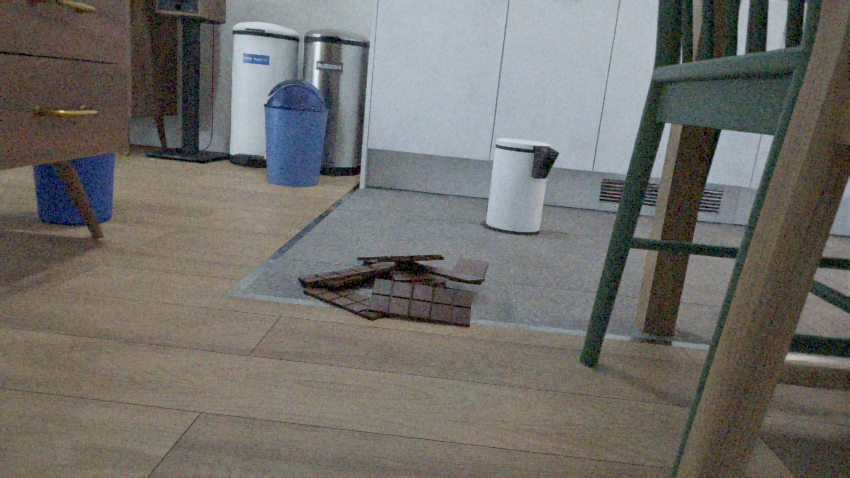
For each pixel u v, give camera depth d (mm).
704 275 1573
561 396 834
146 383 759
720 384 475
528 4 2216
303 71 2668
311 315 1036
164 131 2977
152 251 1309
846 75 408
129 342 867
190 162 2651
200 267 1233
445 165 2440
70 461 597
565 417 778
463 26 2247
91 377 761
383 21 2260
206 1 2569
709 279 1537
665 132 2288
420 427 721
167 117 3052
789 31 541
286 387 784
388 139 2356
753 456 730
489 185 2447
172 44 2869
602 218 2271
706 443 479
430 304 1076
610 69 2249
